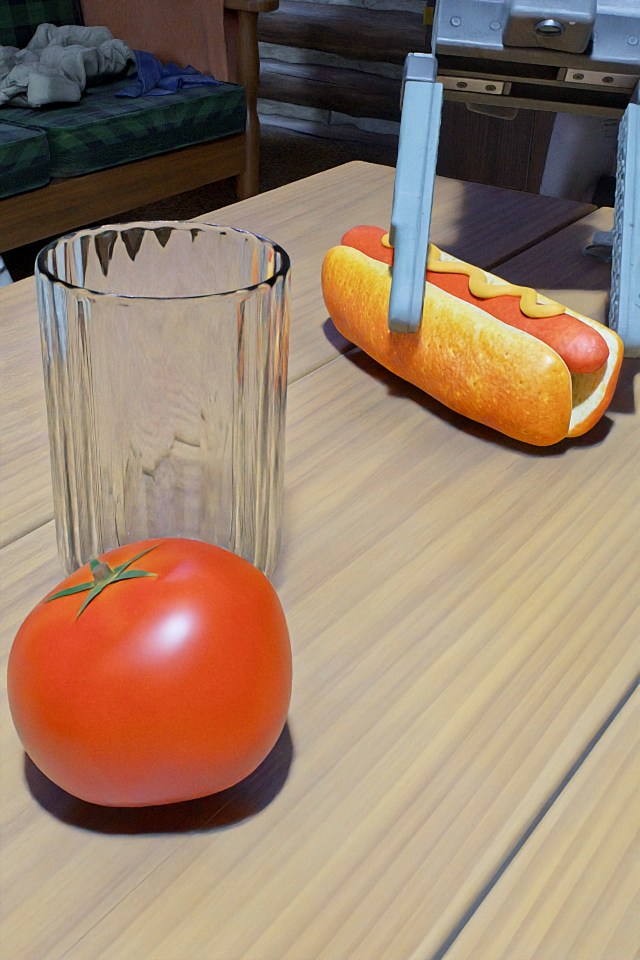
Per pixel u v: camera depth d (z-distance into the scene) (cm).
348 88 403.4
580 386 46.2
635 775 31.5
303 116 418.8
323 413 49.7
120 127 258.2
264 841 29.1
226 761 27.4
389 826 29.7
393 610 37.6
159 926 26.8
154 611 26.8
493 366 45.3
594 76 49.6
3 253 302.8
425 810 30.2
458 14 49.0
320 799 30.4
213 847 28.9
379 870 28.4
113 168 263.0
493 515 42.9
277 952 26.3
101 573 28.5
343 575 39.3
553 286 63.9
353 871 28.4
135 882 27.9
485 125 338.5
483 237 70.9
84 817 29.6
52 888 27.6
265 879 28.1
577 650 36.1
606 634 36.9
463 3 49.1
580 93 51.6
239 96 286.5
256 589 28.4
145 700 26.3
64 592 28.8
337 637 36.3
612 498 44.3
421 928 27.0
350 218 73.4
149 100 269.3
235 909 27.3
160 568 28.0
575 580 39.4
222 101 282.0
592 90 51.7
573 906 27.7
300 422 48.9
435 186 80.2
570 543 41.4
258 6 282.4
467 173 346.5
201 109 276.8
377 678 34.7
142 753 26.7
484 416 46.5
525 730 32.9
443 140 346.7
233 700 26.8
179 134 273.1
